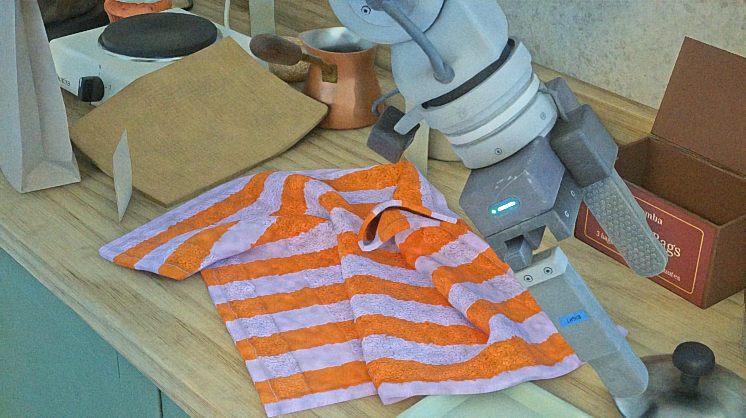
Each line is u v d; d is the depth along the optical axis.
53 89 0.930
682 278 0.825
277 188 0.931
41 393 1.063
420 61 0.606
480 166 0.629
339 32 1.108
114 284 0.834
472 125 0.613
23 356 1.069
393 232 0.819
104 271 0.849
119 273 0.847
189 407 0.741
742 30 0.905
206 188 0.966
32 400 1.091
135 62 1.085
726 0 0.908
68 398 1.008
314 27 1.298
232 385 0.731
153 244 0.872
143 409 0.862
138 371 0.846
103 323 0.810
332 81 1.063
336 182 0.975
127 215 0.926
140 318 0.796
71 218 0.919
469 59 0.598
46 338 1.003
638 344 0.780
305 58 0.988
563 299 0.615
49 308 0.953
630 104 0.998
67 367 0.985
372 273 0.817
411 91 0.617
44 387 1.050
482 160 0.625
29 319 1.022
